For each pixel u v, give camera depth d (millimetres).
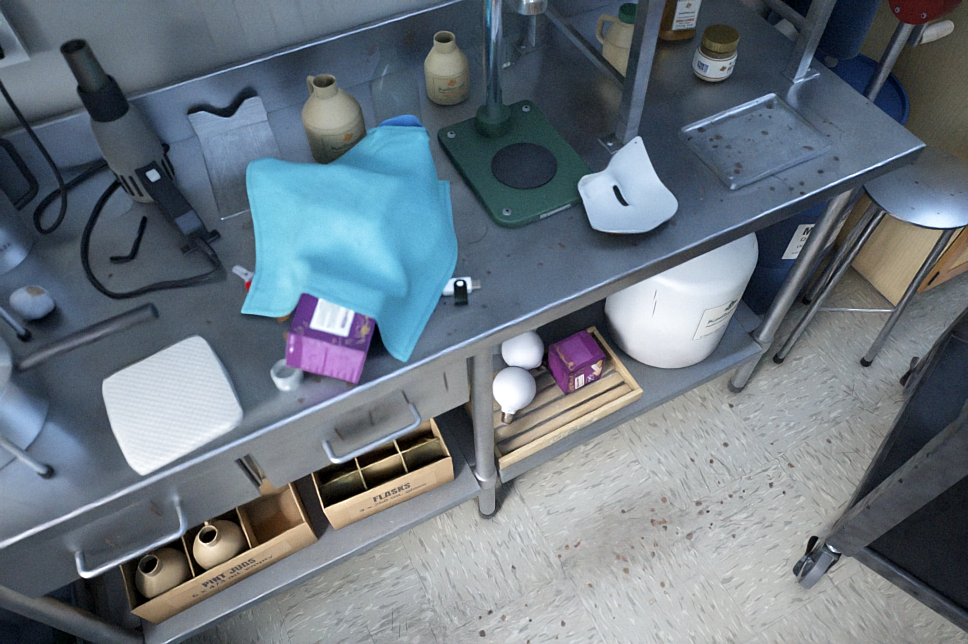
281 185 966
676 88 1223
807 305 2010
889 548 1425
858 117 1172
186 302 976
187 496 912
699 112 1186
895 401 1831
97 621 1160
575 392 1558
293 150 1149
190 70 1107
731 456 1752
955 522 1453
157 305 974
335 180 947
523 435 1501
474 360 1072
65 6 960
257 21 1098
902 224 1870
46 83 1023
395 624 1541
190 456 845
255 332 946
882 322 1973
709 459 1748
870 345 1930
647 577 1589
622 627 1530
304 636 1530
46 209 1082
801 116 1153
